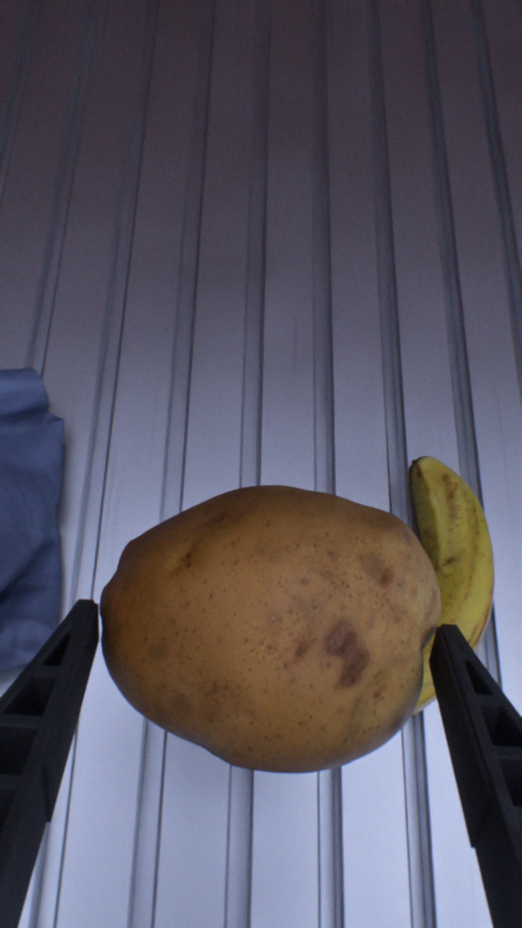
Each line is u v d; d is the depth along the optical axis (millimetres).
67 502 380
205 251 450
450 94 523
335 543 180
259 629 169
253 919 315
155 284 437
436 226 474
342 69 523
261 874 321
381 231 484
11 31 508
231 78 510
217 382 415
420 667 188
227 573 173
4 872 128
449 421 419
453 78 530
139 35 519
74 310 425
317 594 173
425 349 436
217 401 410
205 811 329
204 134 503
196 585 174
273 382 418
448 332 457
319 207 487
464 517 366
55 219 464
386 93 518
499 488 405
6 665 320
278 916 316
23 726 156
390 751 346
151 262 443
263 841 327
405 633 182
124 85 498
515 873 137
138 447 395
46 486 354
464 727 168
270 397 414
